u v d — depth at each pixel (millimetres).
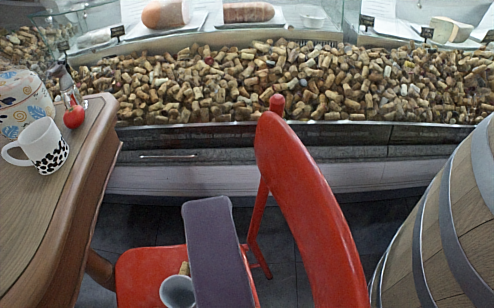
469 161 390
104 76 941
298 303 939
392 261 613
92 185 538
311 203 339
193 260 417
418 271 445
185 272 574
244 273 403
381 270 682
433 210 473
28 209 369
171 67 919
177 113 819
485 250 308
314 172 336
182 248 640
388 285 579
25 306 275
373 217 1187
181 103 870
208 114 817
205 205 491
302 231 375
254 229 641
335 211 296
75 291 399
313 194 333
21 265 301
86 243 477
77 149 472
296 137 377
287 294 971
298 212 380
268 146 436
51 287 336
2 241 328
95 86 926
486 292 305
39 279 293
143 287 560
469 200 352
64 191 399
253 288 570
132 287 556
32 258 310
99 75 921
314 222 333
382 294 605
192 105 821
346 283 248
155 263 608
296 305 934
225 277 397
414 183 914
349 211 1222
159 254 626
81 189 432
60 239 344
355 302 224
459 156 448
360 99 862
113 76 933
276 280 1017
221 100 825
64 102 520
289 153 381
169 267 602
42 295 296
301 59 909
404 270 512
